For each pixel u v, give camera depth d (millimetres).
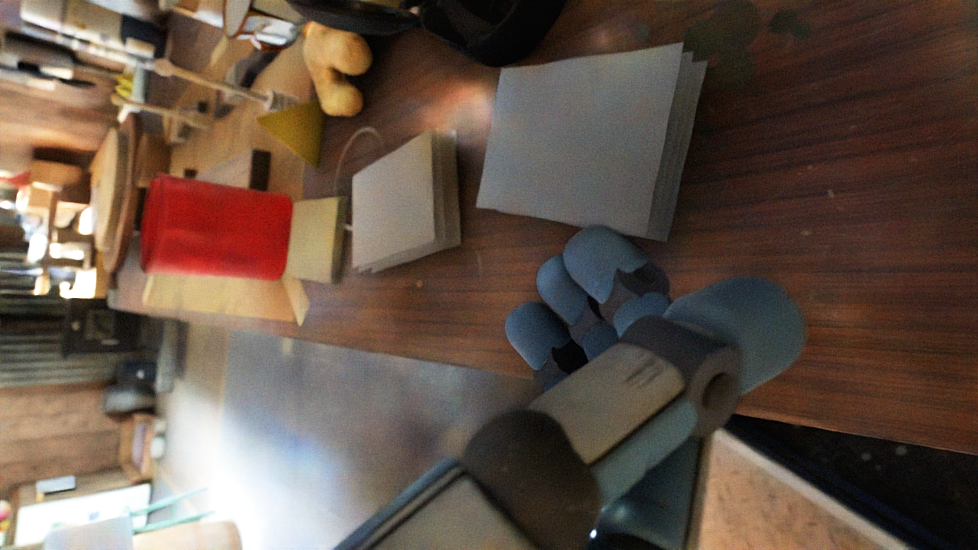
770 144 161
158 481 4276
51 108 1612
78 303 3956
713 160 174
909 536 669
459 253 271
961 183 127
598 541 69
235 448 2983
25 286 4270
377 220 299
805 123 154
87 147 2027
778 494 744
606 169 183
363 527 60
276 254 431
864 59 145
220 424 3229
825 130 150
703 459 81
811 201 151
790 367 151
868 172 141
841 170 146
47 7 859
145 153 855
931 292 129
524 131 216
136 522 4238
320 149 417
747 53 169
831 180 148
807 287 149
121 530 345
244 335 3067
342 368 2129
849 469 832
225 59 671
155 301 849
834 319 144
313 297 399
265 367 2765
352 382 2056
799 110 156
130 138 988
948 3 132
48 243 1613
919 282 131
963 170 127
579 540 60
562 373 128
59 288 4416
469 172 271
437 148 273
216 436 3265
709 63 179
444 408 1611
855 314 140
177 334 4282
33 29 933
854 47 147
